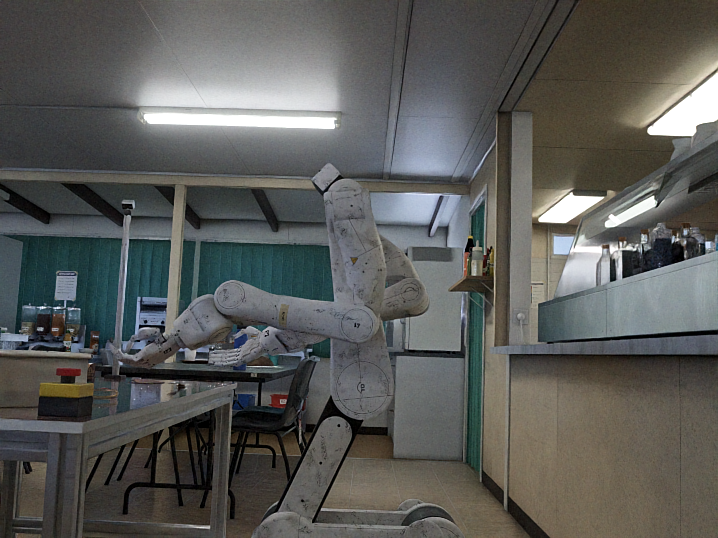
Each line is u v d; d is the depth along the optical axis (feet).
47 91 13.628
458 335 19.527
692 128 13.788
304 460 5.610
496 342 13.418
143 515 11.536
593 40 10.582
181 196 19.662
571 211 21.972
